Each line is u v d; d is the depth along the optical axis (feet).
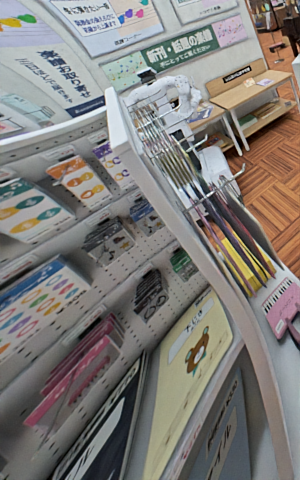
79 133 2.492
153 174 1.838
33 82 7.166
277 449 3.052
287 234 5.996
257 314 4.172
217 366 3.006
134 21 8.255
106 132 2.595
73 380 2.748
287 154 8.836
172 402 3.009
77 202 2.592
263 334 3.948
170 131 6.771
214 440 3.572
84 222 2.627
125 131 1.794
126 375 3.232
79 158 2.384
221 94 10.421
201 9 9.587
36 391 2.890
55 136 2.380
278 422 3.028
